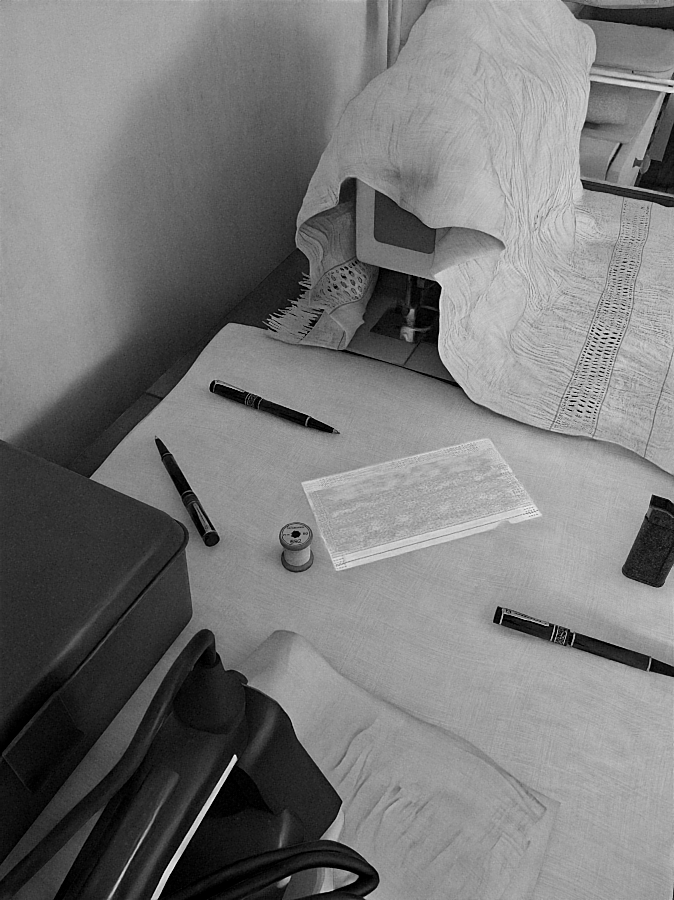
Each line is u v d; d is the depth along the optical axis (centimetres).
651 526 51.9
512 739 47.4
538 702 49.2
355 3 106.6
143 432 67.7
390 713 48.0
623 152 123.5
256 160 95.9
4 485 48.4
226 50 83.3
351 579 56.2
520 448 66.1
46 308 70.8
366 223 69.1
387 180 61.1
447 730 47.6
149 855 28.4
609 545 58.4
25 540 45.2
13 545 44.9
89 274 74.7
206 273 93.6
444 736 47.1
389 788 45.0
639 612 54.0
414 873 41.6
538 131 73.4
